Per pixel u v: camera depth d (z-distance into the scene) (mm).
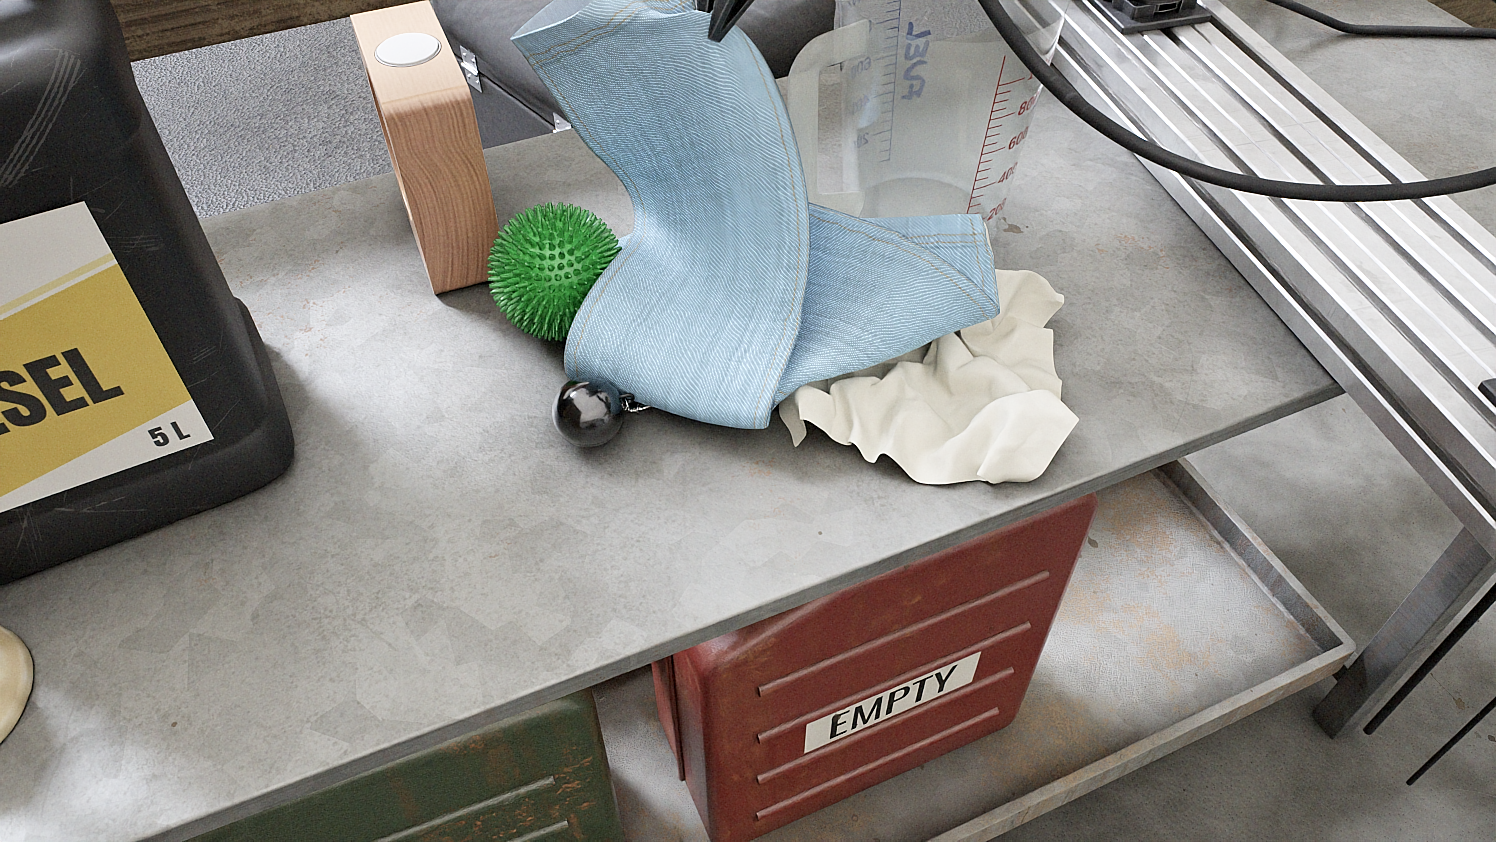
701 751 909
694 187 572
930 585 826
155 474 497
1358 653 1322
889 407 561
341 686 464
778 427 563
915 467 542
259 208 687
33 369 434
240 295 632
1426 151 728
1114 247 660
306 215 682
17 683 456
